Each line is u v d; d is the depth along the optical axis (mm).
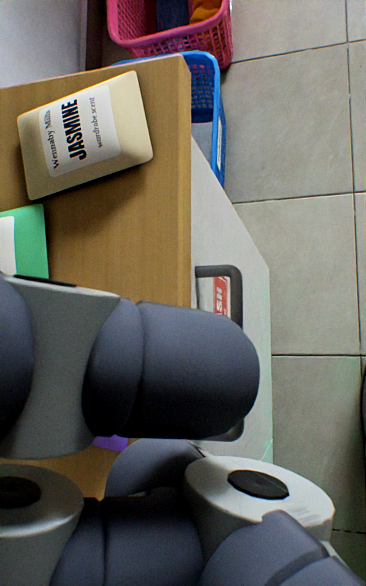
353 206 1101
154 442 92
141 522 66
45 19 1082
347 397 1057
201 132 1171
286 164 1158
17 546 54
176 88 311
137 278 304
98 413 58
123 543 63
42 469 73
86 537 61
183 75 314
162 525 67
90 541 61
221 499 68
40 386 54
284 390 1099
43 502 63
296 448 1077
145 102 317
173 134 308
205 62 1026
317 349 1088
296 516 67
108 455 296
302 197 1138
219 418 65
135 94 313
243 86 1215
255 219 1166
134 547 63
